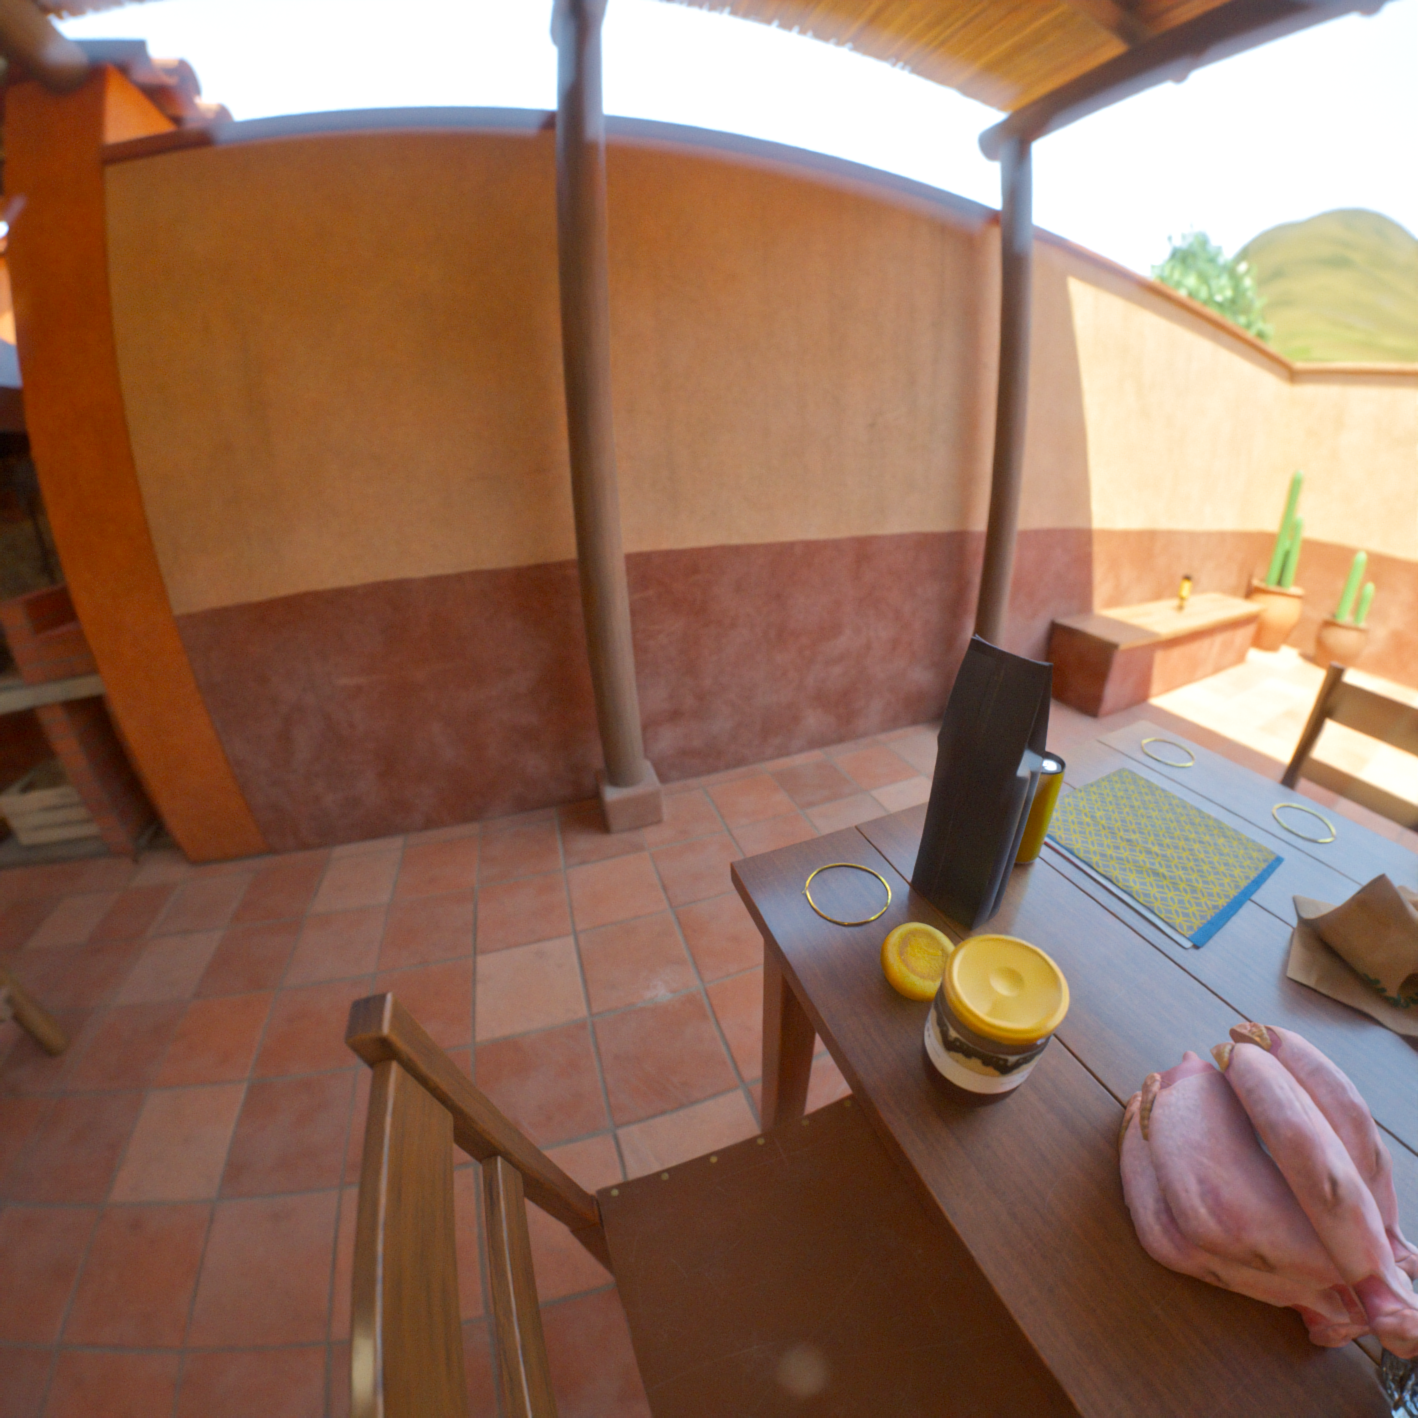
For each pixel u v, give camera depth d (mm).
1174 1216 191
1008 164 1478
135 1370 278
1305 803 597
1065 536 2425
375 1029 244
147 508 1076
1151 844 564
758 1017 1111
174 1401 267
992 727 427
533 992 1158
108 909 1174
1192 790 664
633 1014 1116
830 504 1890
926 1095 333
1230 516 3078
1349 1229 127
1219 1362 133
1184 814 609
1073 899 505
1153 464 2534
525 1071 963
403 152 1022
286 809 1512
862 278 1622
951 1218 249
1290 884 467
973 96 1446
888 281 1657
